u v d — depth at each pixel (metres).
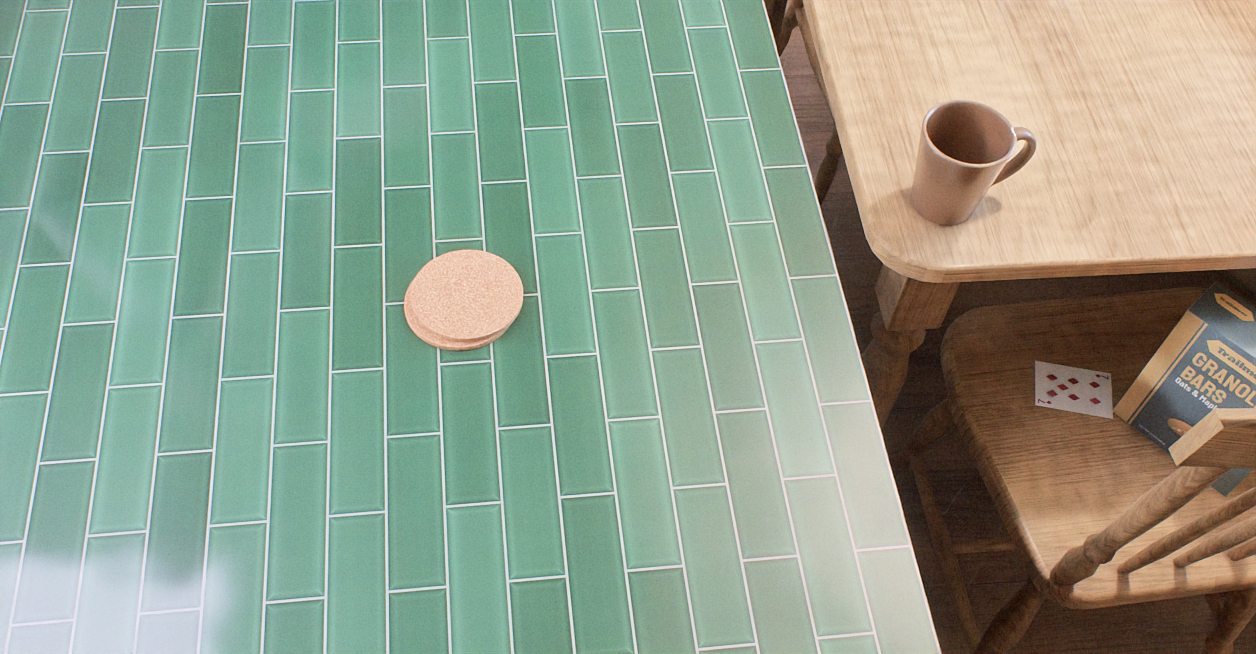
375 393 1.048
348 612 0.937
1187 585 1.301
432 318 1.080
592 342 1.088
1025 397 1.424
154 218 1.144
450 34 1.304
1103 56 1.307
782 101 1.271
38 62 1.252
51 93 1.228
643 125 1.242
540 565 0.966
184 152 1.192
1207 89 1.286
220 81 1.249
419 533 0.976
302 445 1.016
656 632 0.939
